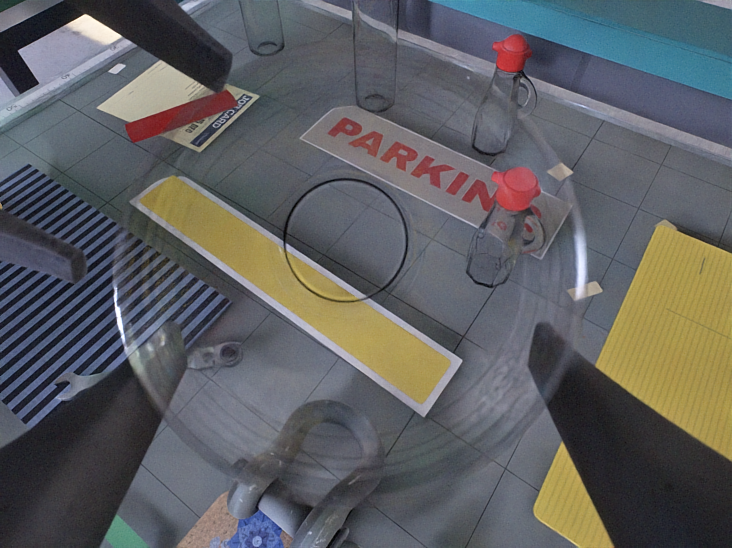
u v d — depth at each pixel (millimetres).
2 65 947
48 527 69
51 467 75
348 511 408
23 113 752
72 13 1008
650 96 574
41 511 69
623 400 90
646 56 536
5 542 64
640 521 75
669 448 79
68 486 74
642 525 75
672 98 561
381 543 426
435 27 678
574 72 607
